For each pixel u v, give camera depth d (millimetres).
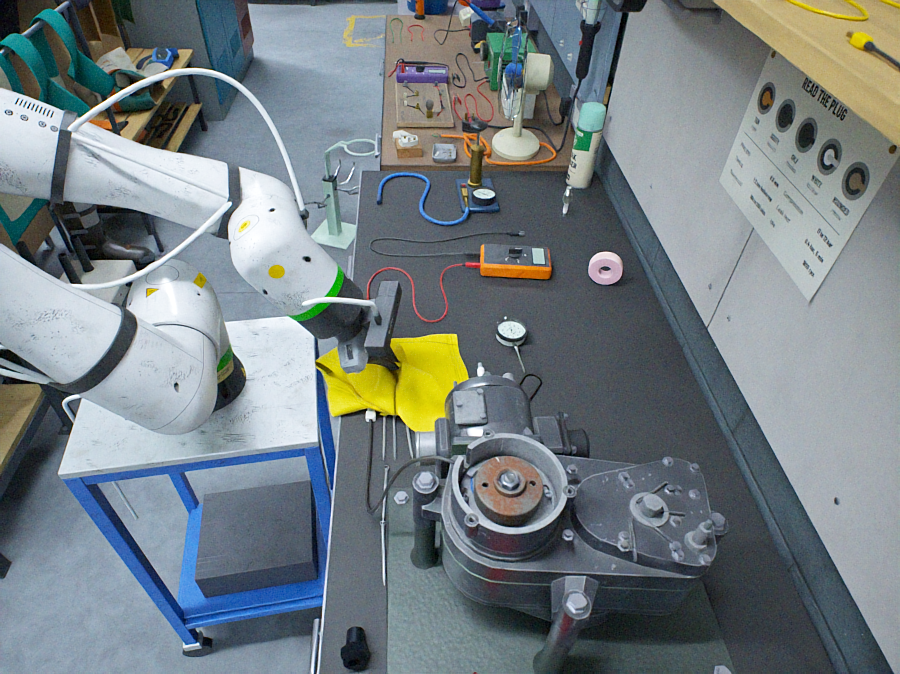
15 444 1751
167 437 1018
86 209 2462
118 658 1544
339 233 2921
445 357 1087
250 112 3876
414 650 739
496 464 667
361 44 4859
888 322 633
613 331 1180
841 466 706
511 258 1281
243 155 3465
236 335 1200
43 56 1966
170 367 790
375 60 4620
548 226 1438
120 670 1524
